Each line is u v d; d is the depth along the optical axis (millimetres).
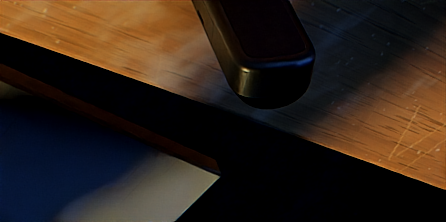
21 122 437
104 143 466
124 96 1593
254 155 1811
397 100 434
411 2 394
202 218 1885
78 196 485
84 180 479
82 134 457
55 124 446
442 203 2136
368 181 1988
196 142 1731
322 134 432
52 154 458
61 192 479
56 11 334
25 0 326
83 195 486
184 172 501
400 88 429
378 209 2068
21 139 444
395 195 2054
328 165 1907
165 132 1686
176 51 368
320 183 1938
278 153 1831
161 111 1647
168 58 369
